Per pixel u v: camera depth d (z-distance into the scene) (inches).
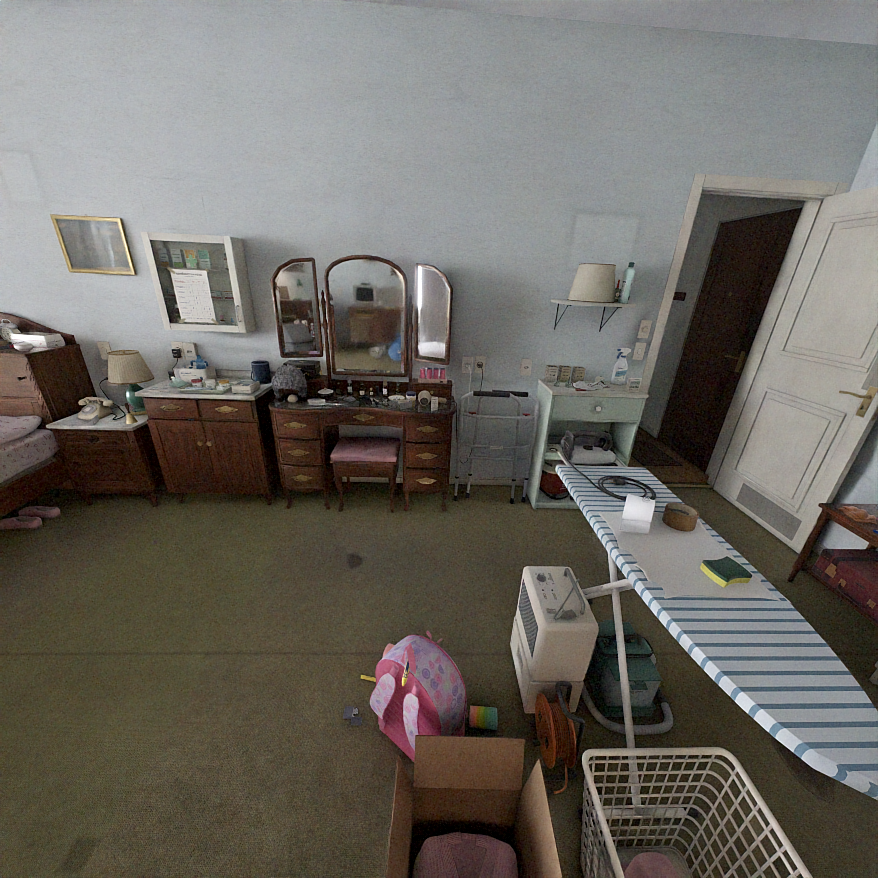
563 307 100.16
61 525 93.15
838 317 87.32
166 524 95.35
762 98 83.56
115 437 93.02
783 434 100.06
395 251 93.46
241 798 46.62
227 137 83.25
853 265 84.49
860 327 82.78
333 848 42.93
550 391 95.93
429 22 76.77
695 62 80.69
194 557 84.96
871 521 72.87
